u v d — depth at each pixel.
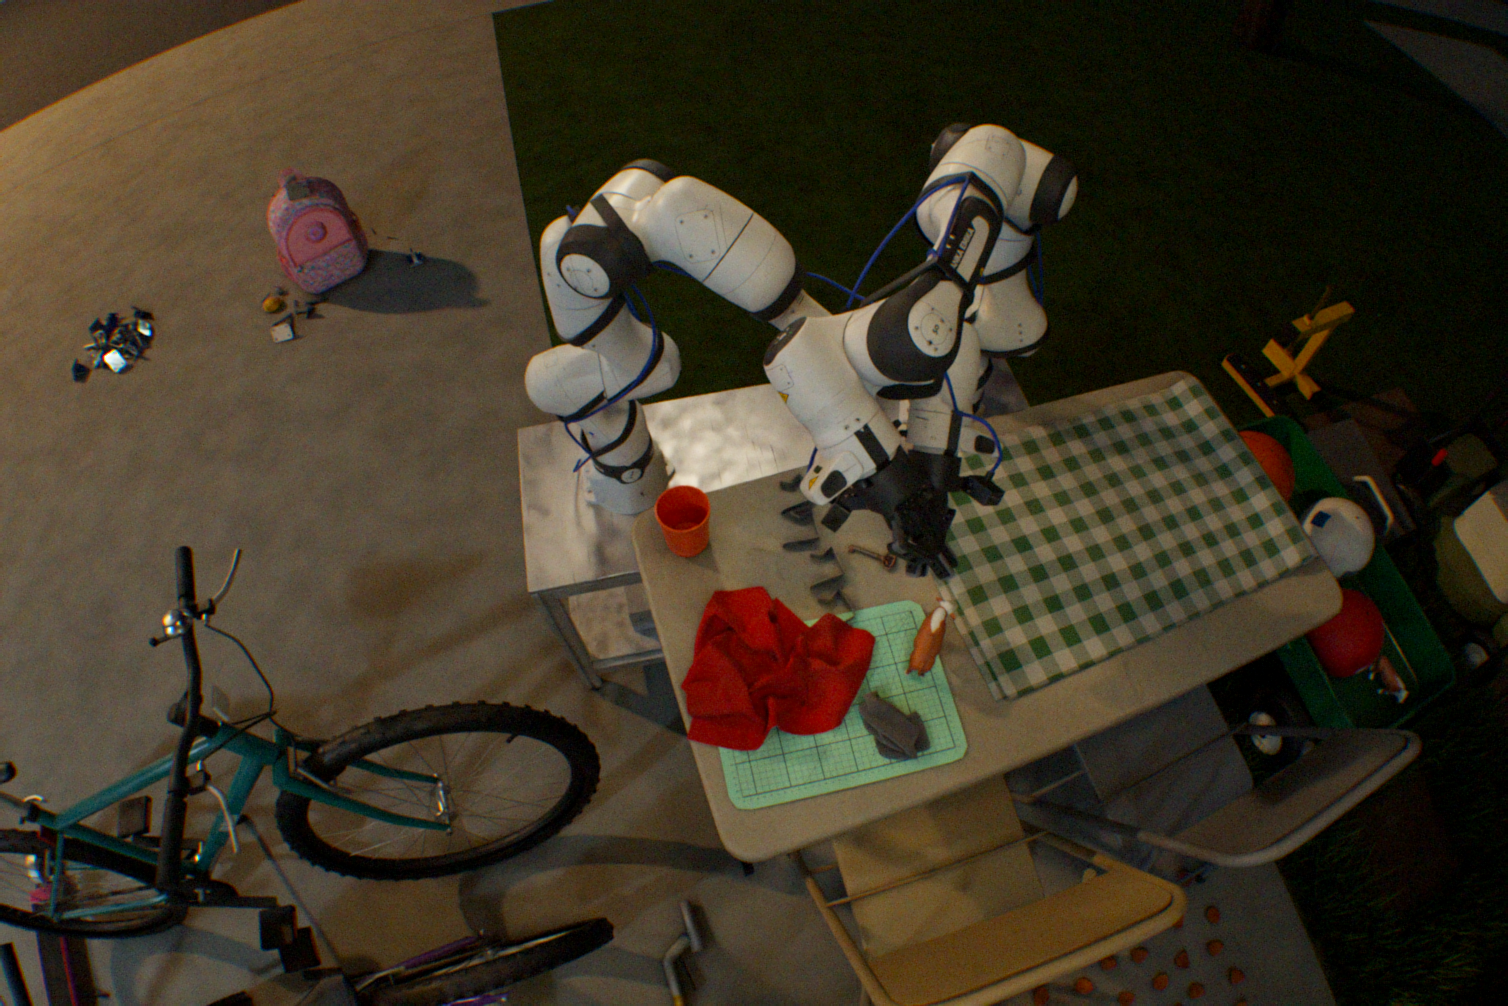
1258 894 1.632
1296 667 1.621
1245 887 1.644
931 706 1.145
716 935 1.607
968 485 0.997
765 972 1.567
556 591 1.432
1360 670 1.531
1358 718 1.591
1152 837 1.120
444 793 1.437
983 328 1.289
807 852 1.711
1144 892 0.952
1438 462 1.911
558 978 1.540
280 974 1.480
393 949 1.544
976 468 1.370
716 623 1.197
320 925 1.554
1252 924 1.594
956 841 1.321
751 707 1.107
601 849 1.700
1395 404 2.509
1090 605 1.235
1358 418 2.458
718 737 1.114
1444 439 2.081
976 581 1.253
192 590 1.059
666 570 1.258
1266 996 1.497
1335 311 2.242
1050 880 1.674
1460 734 1.695
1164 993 1.521
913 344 0.777
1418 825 1.694
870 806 1.069
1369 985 1.448
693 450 1.577
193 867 1.313
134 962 1.435
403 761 1.782
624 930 1.605
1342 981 1.492
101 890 1.517
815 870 1.513
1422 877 1.616
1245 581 1.262
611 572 1.430
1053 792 1.786
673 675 1.167
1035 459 1.384
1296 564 1.267
